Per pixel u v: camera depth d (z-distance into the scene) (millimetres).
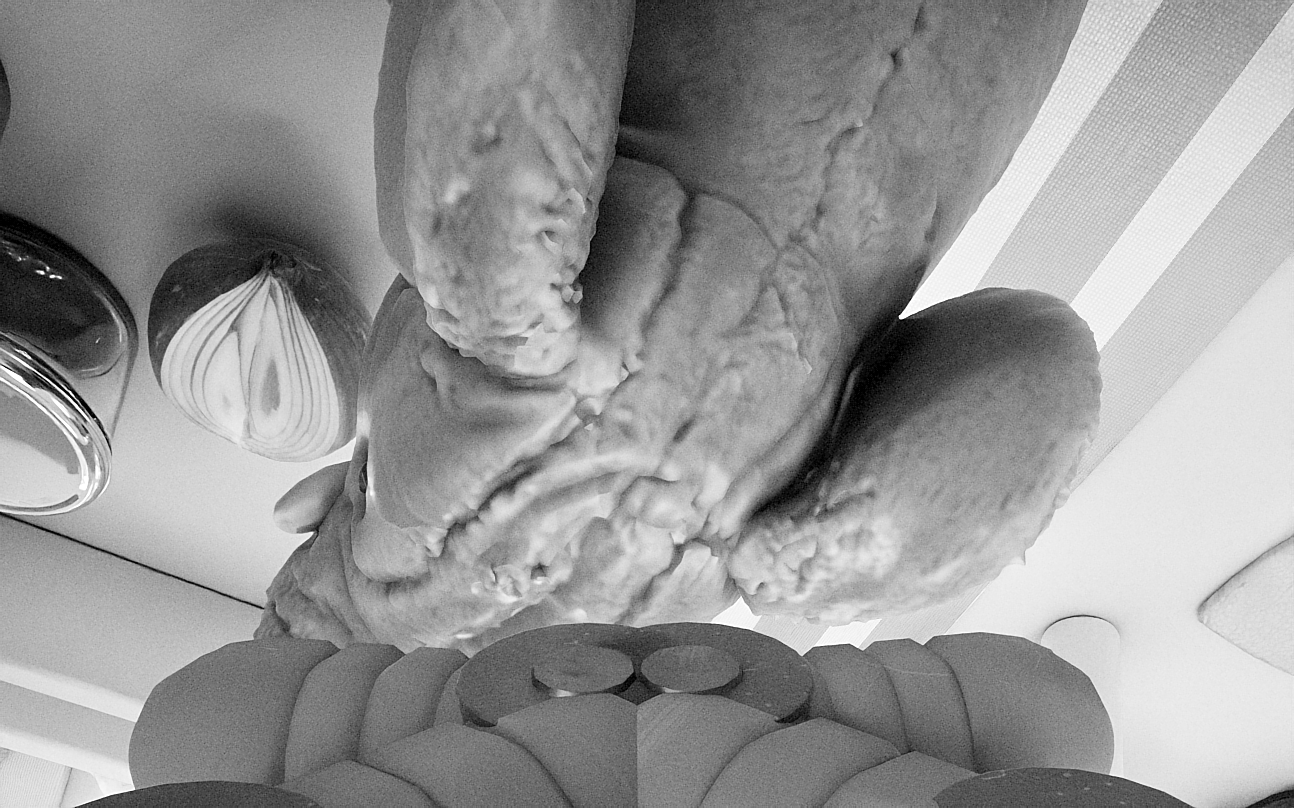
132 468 584
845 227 272
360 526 286
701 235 256
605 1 222
